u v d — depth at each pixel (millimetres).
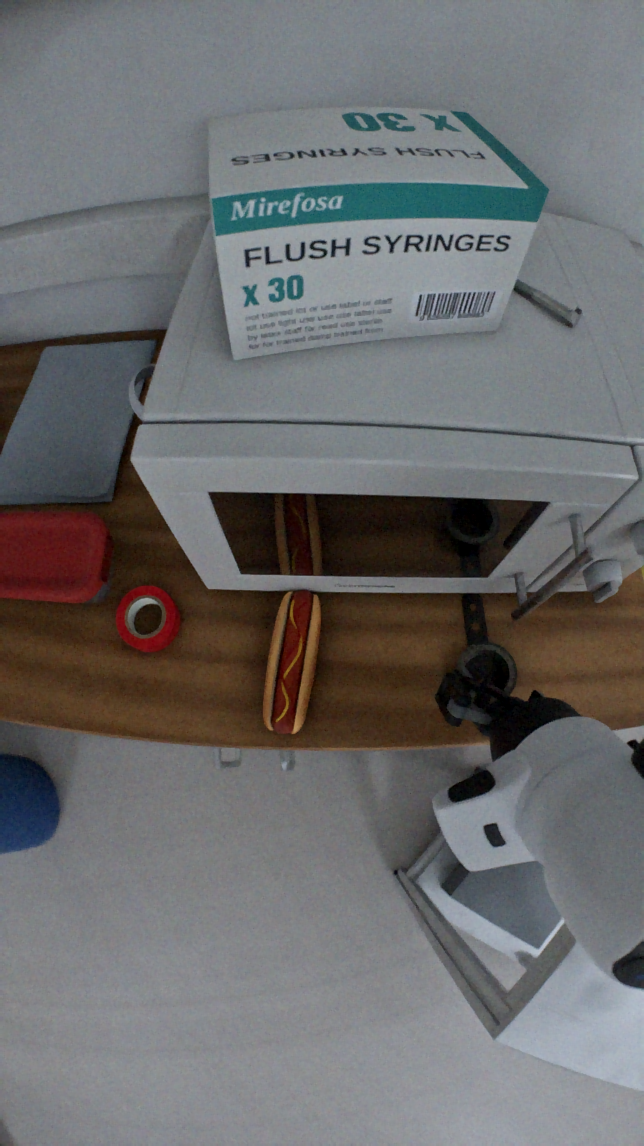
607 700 532
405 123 277
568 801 230
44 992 842
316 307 306
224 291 273
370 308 319
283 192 223
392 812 1248
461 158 256
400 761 1310
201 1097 770
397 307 324
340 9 299
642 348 390
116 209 473
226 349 334
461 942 639
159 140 415
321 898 1126
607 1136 727
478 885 971
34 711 453
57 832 1087
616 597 587
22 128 346
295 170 229
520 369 356
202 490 333
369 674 520
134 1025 860
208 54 329
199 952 1010
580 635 562
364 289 302
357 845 1200
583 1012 363
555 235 452
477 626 554
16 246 455
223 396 317
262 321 304
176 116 391
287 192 224
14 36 233
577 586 548
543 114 407
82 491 559
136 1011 885
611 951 146
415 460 314
